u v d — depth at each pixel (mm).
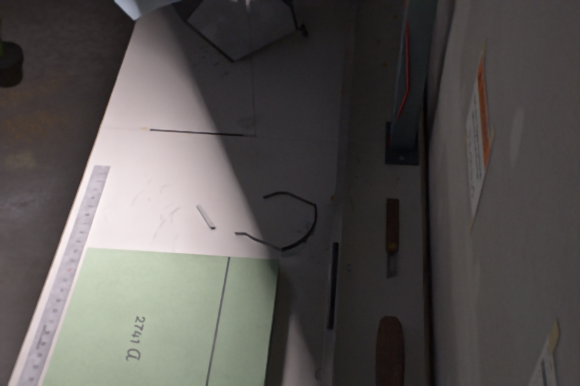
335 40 2305
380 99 2147
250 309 1665
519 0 1039
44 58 3636
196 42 2301
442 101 1807
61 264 1803
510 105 1043
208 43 2298
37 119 3387
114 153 2023
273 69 2226
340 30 2334
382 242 1839
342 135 1972
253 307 1668
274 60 2251
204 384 1558
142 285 1705
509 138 1034
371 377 1622
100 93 3490
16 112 3413
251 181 1961
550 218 808
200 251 1825
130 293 1692
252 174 1976
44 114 3406
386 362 1592
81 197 1930
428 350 1781
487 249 1137
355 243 1838
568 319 728
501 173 1071
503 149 1068
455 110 1575
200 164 1998
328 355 1582
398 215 1869
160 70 2224
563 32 811
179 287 1701
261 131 2071
